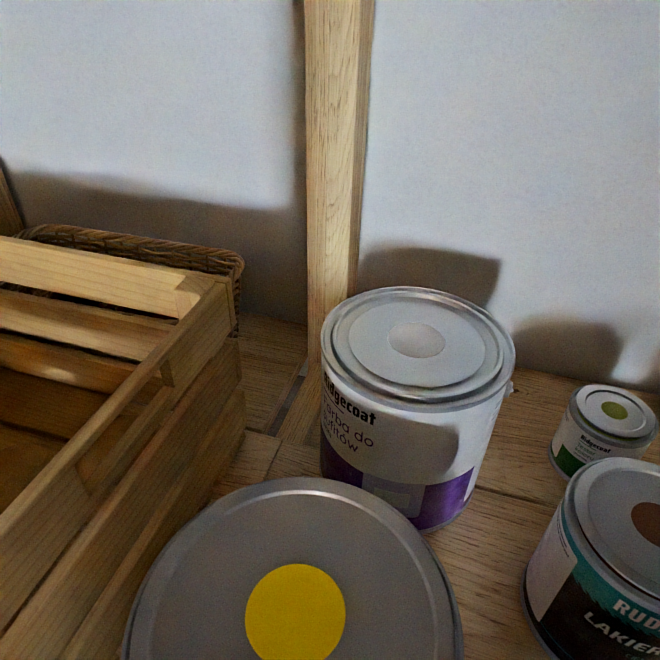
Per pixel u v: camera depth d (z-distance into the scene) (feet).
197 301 1.228
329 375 1.220
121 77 1.792
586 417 1.435
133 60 1.743
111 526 0.986
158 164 1.960
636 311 1.747
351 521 0.854
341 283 1.806
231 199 1.957
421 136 1.613
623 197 1.545
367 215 1.829
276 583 0.767
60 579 0.872
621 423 1.428
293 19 1.522
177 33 1.646
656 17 1.277
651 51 1.319
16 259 1.449
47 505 0.799
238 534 0.831
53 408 1.692
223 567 0.786
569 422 1.493
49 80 1.883
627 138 1.451
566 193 1.587
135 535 1.081
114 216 2.178
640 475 1.103
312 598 0.750
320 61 1.390
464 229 1.754
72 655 0.959
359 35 1.327
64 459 0.828
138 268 1.329
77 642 0.977
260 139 1.777
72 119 1.953
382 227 1.840
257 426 1.701
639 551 0.962
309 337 2.004
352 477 1.326
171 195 2.027
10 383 1.782
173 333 1.102
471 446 1.221
